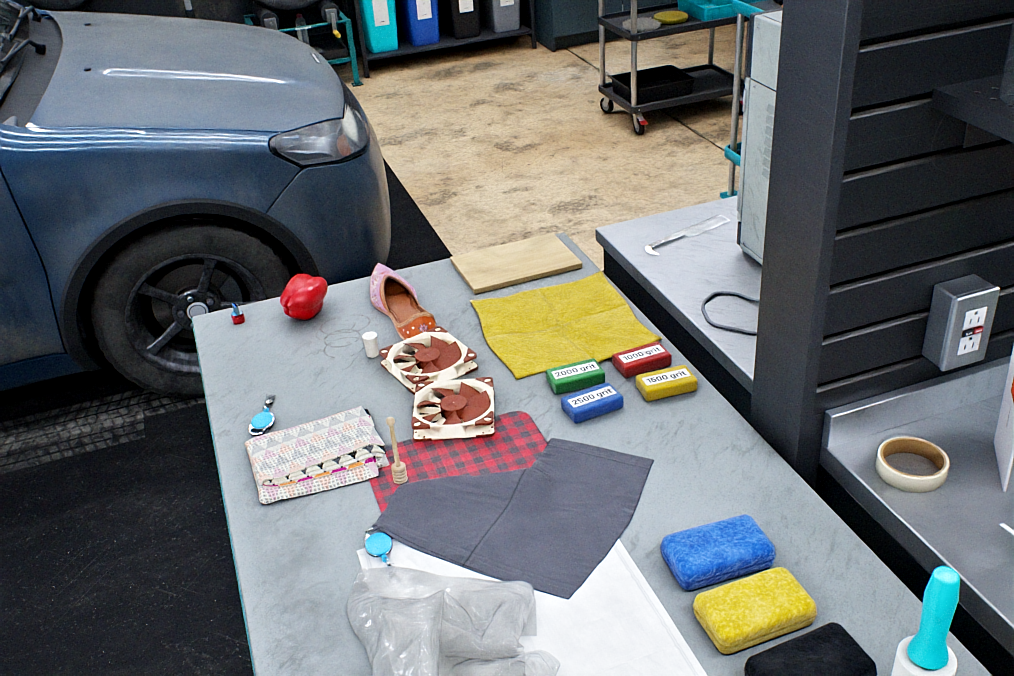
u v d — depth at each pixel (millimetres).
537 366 1613
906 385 1383
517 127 5014
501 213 4173
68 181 2681
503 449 1442
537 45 6199
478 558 1256
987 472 1304
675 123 4911
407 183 4509
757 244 1784
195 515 2689
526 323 1728
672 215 2011
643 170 4451
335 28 5539
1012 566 1165
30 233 2701
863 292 1264
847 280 1263
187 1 5159
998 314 1376
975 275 1310
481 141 4885
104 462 2914
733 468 1376
